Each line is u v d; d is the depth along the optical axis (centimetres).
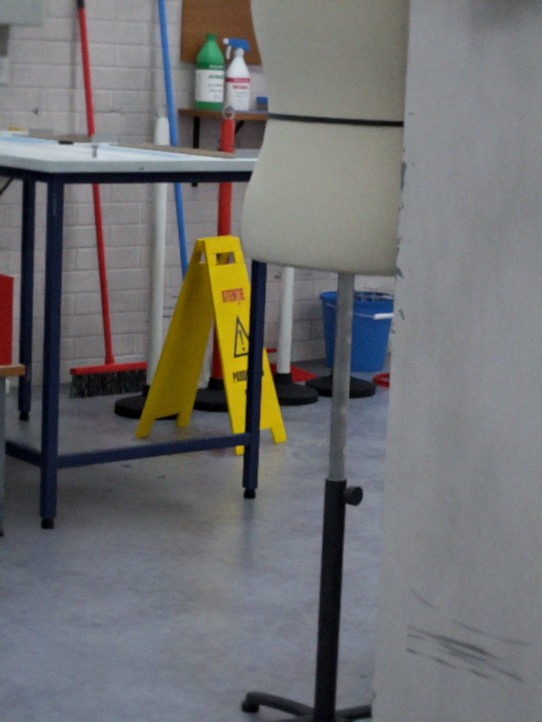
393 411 239.4
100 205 588.5
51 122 591.1
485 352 225.5
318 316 676.2
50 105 589.9
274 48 270.0
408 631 240.2
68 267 603.9
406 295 235.9
